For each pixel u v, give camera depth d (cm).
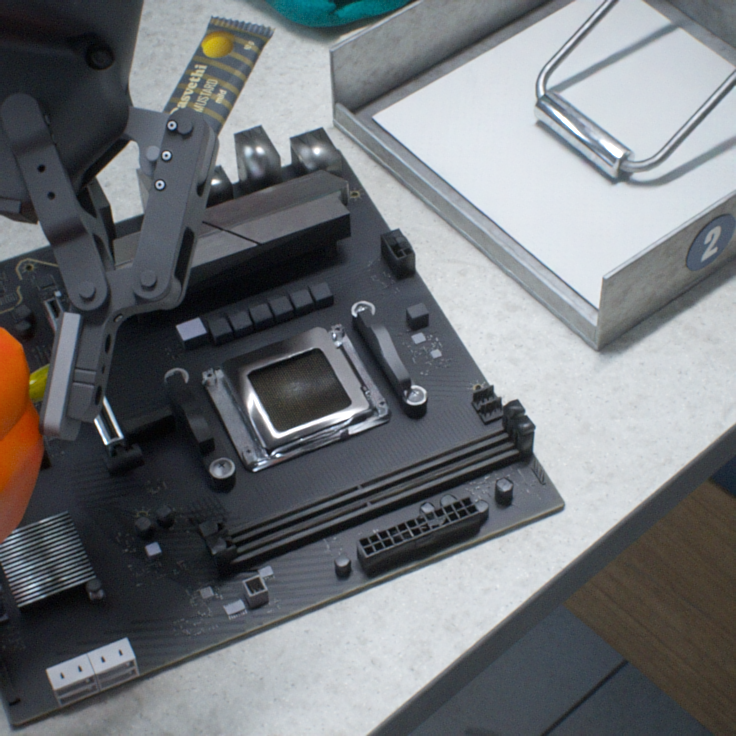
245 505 75.9
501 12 93.7
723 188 86.5
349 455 77.4
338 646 71.9
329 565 73.9
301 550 74.4
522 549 74.6
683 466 77.0
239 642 72.2
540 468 75.8
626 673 154.1
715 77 91.4
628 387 79.8
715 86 91.0
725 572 126.2
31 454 53.9
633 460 77.3
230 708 70.3
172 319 82.4
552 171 87.4
